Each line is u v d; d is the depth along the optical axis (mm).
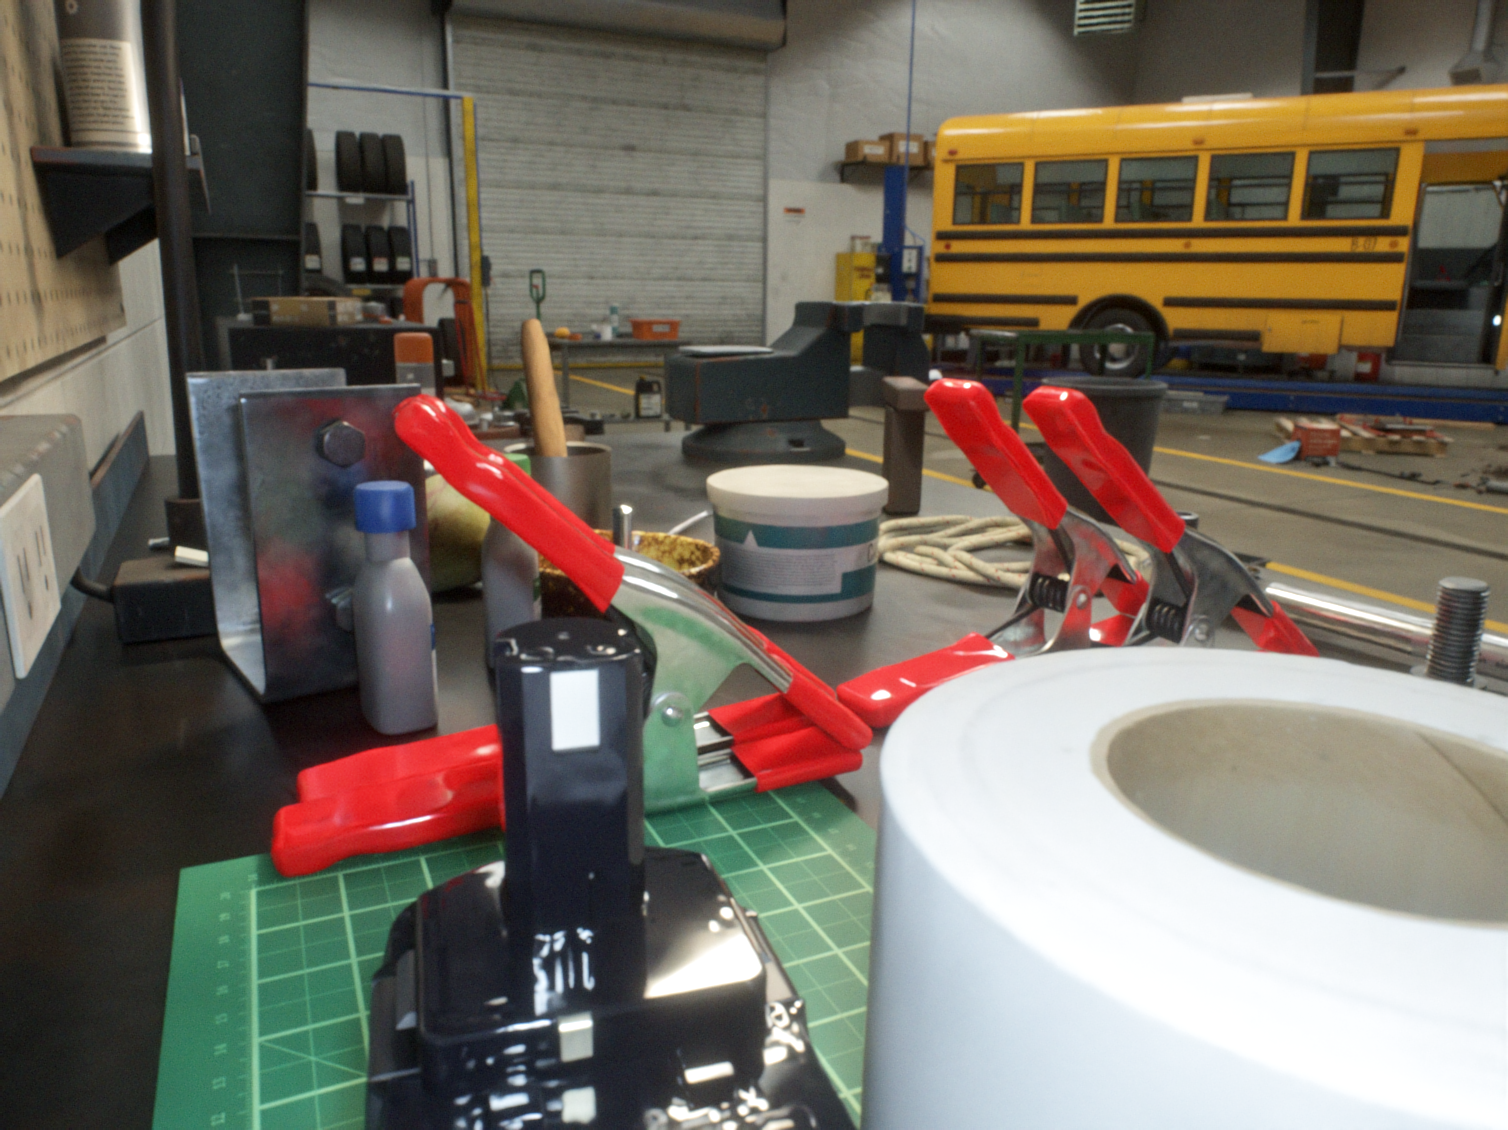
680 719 378
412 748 411
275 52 3318
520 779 191
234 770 425
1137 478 450
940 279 11744
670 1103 172
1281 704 216
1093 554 536
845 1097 254
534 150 13957
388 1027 189
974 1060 149
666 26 13902
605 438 1380
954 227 11557
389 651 449
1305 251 10111
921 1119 164
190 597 577
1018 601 553
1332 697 219
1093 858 154
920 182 16747
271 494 458
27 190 627
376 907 329
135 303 1561
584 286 14636
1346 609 586
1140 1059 127
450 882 214
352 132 12523
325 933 315
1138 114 10604
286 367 2438
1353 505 5855
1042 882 148
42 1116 248
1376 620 572
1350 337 10092
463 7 12874
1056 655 244
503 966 188
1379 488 6390
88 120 686
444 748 410
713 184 15090
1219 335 10576
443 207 13697
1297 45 15292
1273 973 129
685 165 14856
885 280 11178
